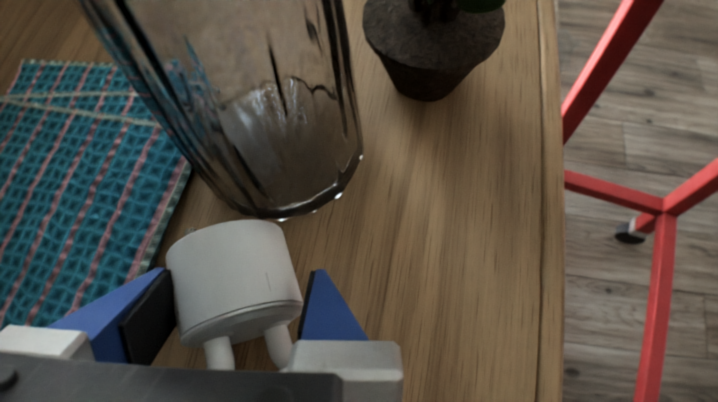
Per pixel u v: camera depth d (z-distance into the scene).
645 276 0.949
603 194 0.835
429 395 0.157
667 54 1.215
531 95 0.210
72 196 0.195
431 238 0.183
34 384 0.068
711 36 1.235
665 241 0.777
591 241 0.998
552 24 0.229
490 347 0.162
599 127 1.127
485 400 0.155
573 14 1.309
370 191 0.195
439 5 0.168
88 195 0.194
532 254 0.176
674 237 0.778
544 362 0.158
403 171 0.198
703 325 0.886
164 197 0.195
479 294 0.171
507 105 0.208
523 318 0.166
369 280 0.178
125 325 0.109
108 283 0.176
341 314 0.109
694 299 0.913
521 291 0.170
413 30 0.176
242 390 0.069
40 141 0.211
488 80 0.216
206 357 0.133
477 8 0.152
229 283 0.132
